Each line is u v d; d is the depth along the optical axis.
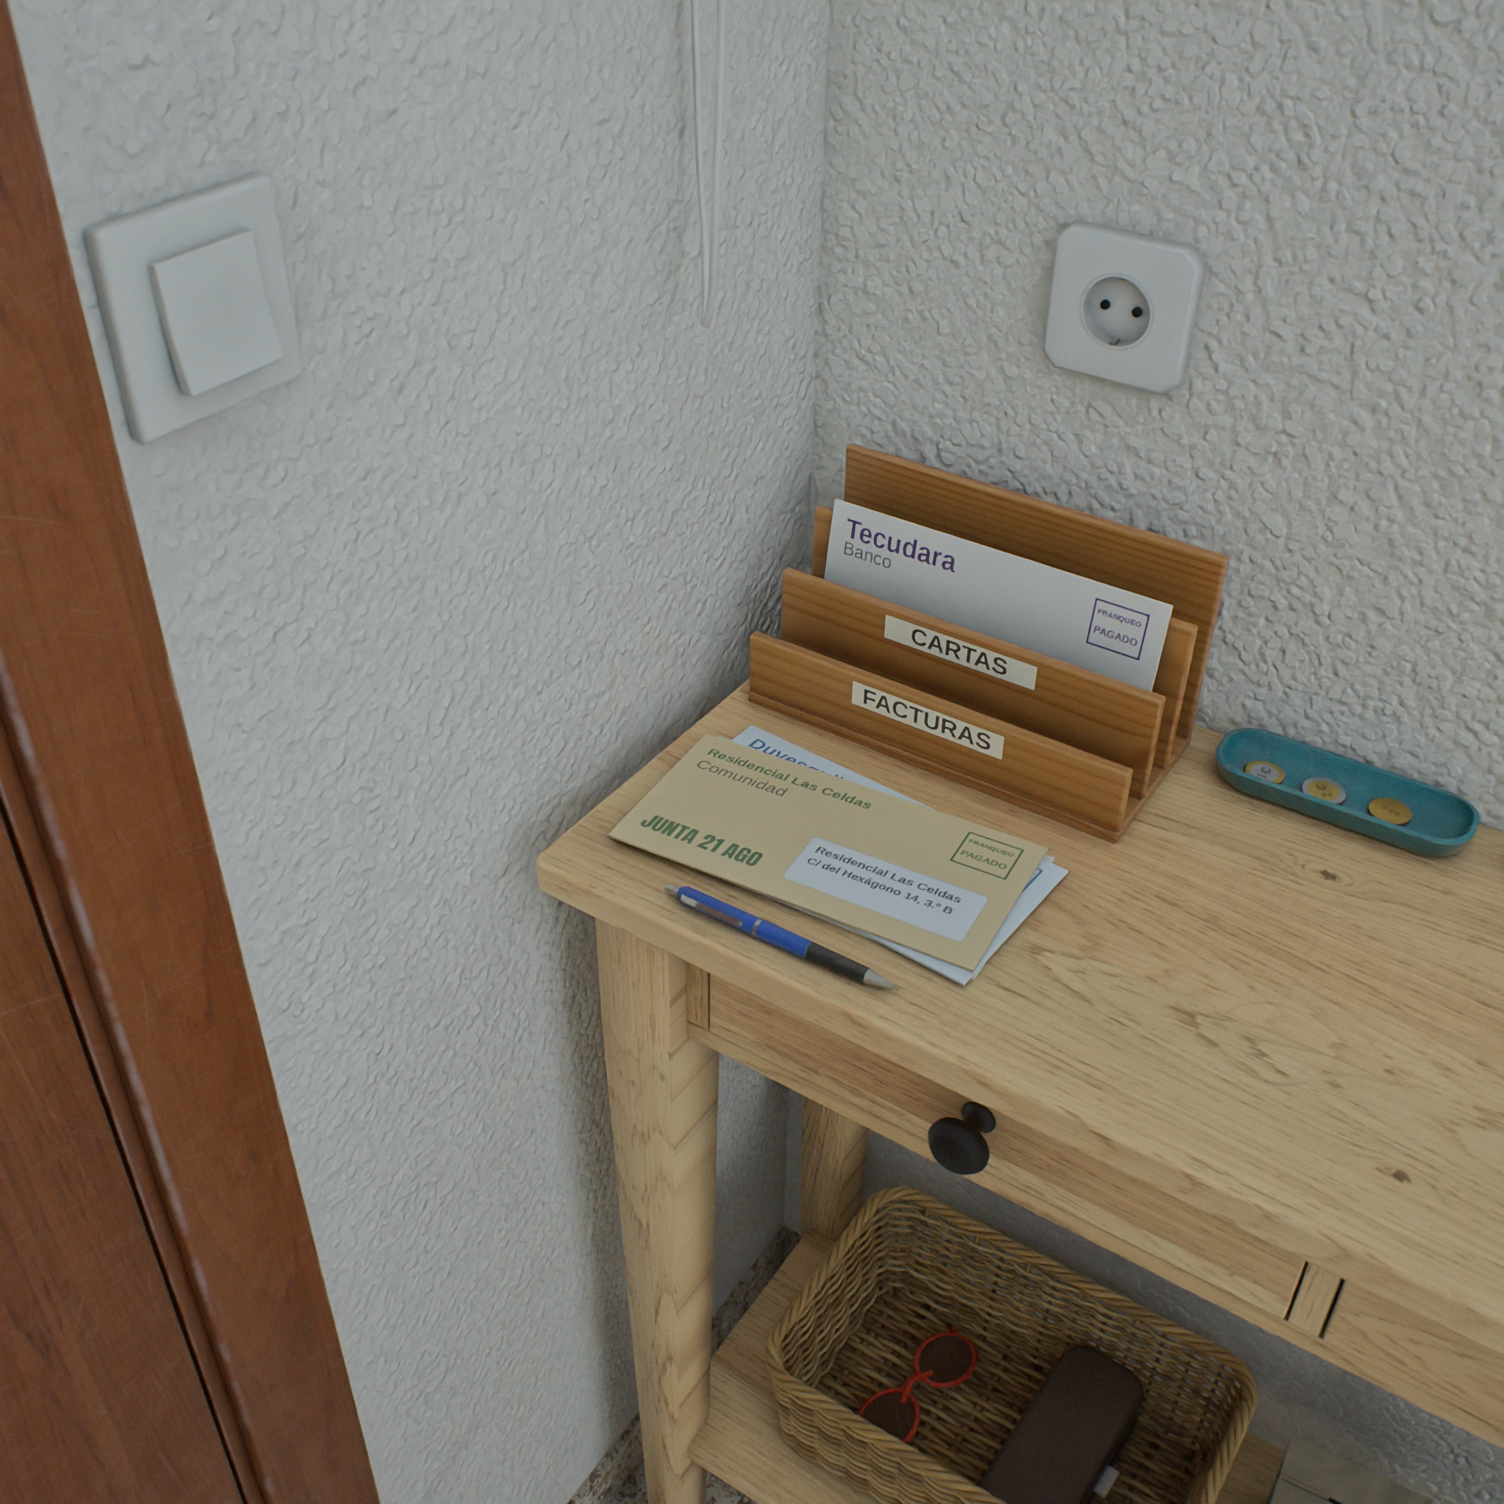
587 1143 1.125
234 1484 0.890
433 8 0.651
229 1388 0.845
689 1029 0.945
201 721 0.676
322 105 0.620
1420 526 0.856
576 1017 1.048
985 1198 1.354
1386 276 0.802
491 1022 0.959
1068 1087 0.752
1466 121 0.747
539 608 0.857
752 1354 1.295
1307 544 0.897
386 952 0.844
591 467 0.854
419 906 0.856
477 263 0.725
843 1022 0.796
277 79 0.598
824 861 0.871
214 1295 0.798
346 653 0.739
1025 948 0.828
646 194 0.814
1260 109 0.796
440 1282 1.014
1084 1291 1.219
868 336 0.991
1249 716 0.974
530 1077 1.023
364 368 0.687
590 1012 1.062
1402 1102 0.747
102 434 0.571
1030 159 0.876
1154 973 0.815
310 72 0.610
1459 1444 1.185
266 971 0.767
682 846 0.879
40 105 0.522
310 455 0.678
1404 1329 0.739
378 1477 1.032
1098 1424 1.176
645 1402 1.209
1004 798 0.926
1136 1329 1.207
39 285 0.530
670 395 0.894
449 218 0.700
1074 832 0.905
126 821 0.643
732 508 0.996
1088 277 0.880
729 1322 1.495
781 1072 0.915
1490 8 0.719
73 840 0.623
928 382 0.983
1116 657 0.913
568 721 0.919
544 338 0.783
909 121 0.904
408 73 0.652
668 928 0.839
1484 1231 0.689
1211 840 0.902
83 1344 0.743
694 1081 0.985
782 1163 1.488
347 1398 0.941
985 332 0.944
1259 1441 1.240
